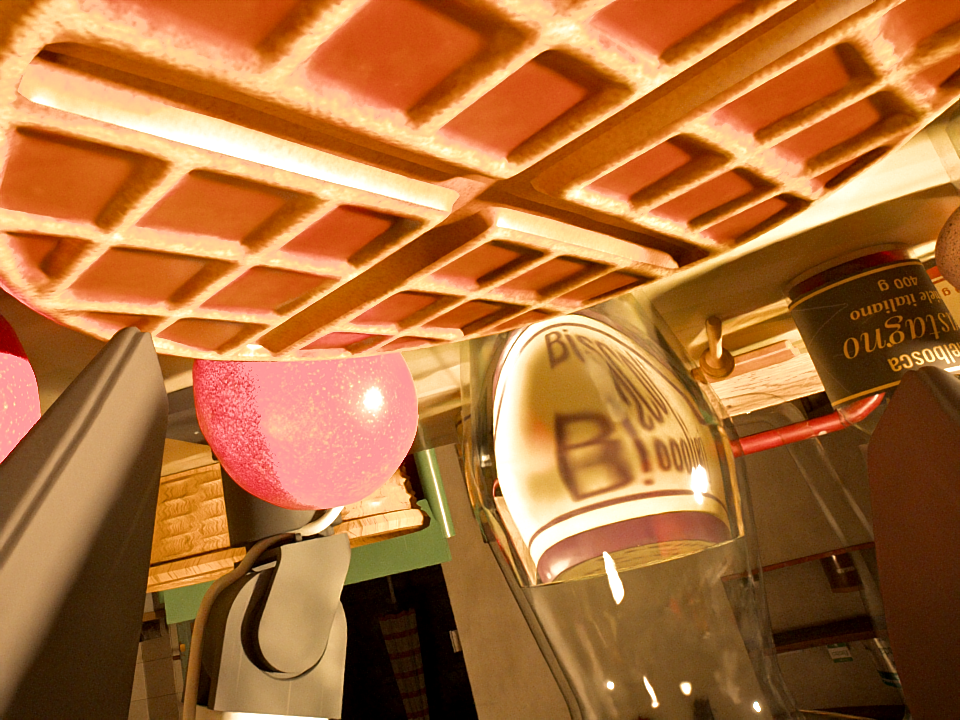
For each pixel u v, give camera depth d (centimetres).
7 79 7.5
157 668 314.9
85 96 8.4
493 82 9.4
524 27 8.6
